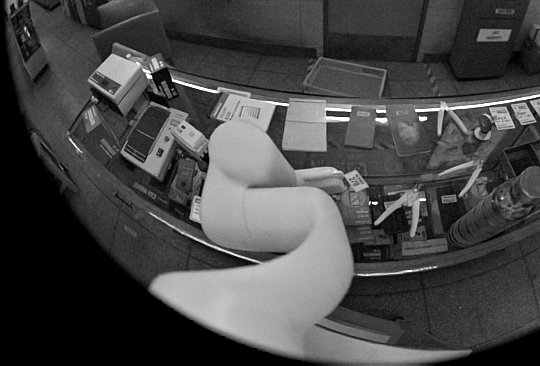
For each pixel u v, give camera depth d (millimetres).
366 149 485
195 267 292
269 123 508
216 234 95
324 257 79
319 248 85
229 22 2115
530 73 2240
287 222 125
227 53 2138
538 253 501
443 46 2362
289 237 115
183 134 335
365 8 2152
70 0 1447
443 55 2391
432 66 2362
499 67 2117
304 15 2136
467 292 394
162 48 1389
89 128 165
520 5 1866
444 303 348
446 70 2311
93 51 1369
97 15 1645
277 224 121
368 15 2179
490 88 2059
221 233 98
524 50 2364
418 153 481
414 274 574
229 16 2091
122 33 1044
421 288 477
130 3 1408
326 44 2257
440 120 571
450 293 413
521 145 454
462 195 360
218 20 2099
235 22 2119
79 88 833
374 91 1974
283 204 140
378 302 395
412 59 2404
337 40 2257
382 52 2340
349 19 2183
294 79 1987
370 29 2235
